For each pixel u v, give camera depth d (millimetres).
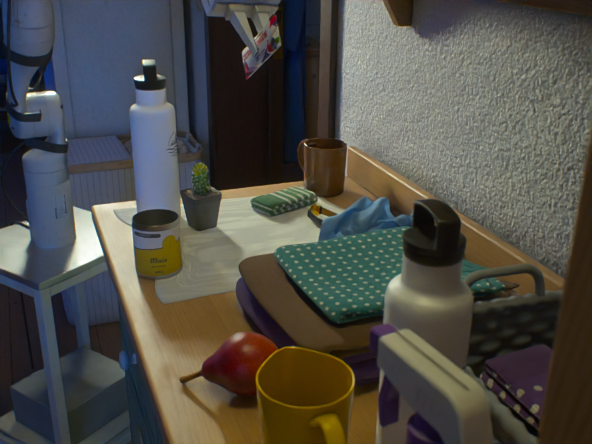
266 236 1177
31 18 1320
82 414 1688
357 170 1413
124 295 990
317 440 594
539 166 961
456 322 579
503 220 1051
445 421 409
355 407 767
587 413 282
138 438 1322
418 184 1268
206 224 1194
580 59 866
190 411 758
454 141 1144
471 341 777
